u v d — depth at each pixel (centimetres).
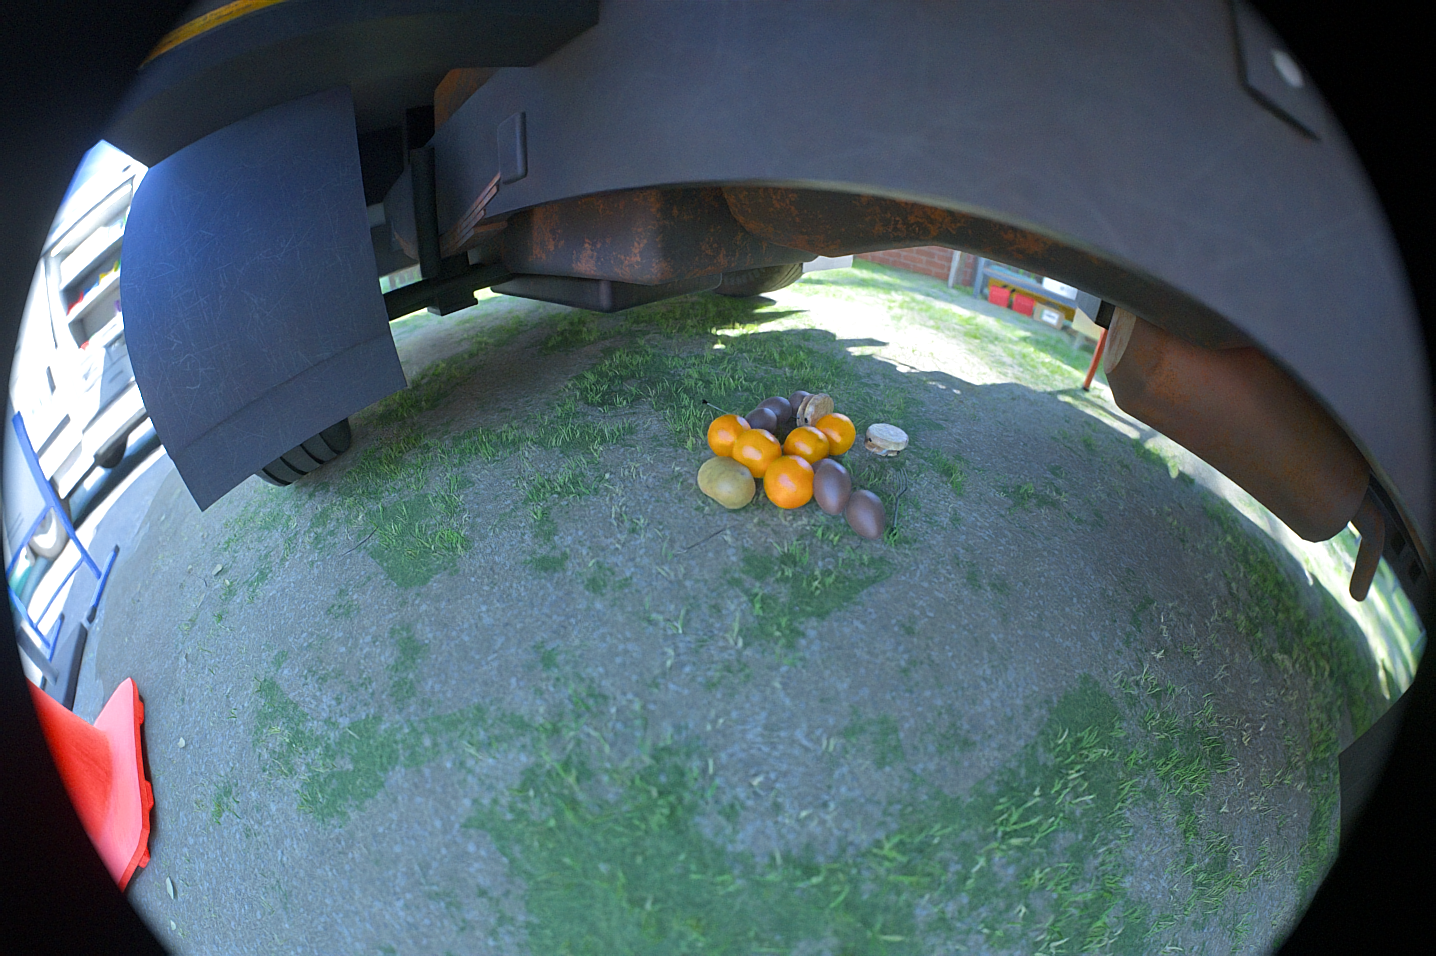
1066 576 50.8
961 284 314.3
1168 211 8.8
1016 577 51.4
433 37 14.6
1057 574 51.3
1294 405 16.6
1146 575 49.0
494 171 43.6
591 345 121.8
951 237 43.8
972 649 42.7
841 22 13.5
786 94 19.0
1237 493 72.4
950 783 30.4
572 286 82.7
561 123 31.6
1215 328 21.5
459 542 54.3
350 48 9.6
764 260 73.7
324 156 26.2
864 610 48.2
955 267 267.6
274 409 35.3
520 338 132.2
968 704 37.1
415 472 66.3
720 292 175.2
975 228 39.0
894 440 72.0
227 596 37.2
